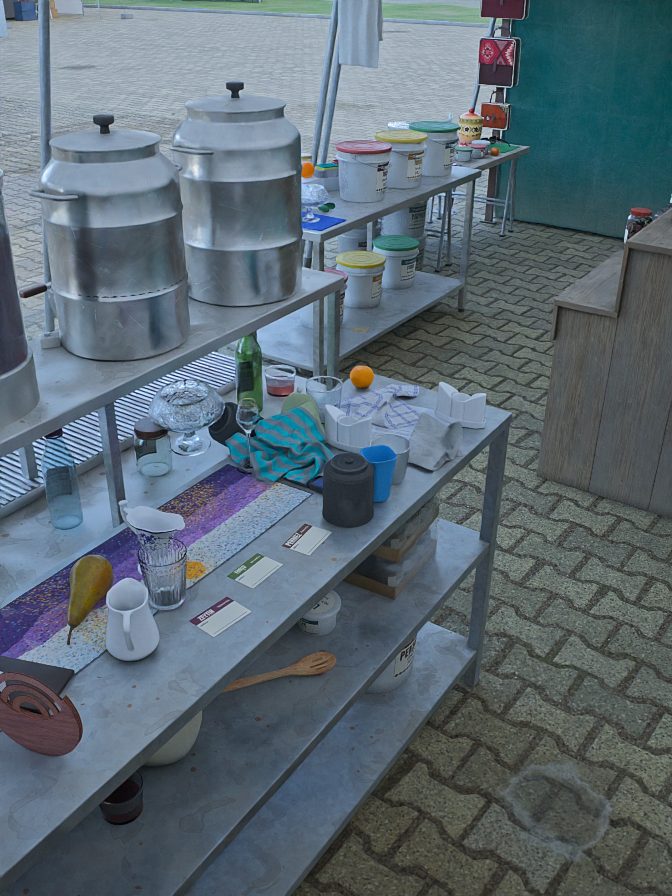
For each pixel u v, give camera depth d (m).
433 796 2.190
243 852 1.890
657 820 2.129
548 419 3.399
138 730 1.250
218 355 2.533
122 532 1.672
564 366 3.271
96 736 1.239
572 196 6.499
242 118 1.878
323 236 3.665
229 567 1.583
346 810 1.986
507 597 2.871
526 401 4.116
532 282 5.594
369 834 2.094
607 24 5.900
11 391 1.520
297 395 1.975
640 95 5.956
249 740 1.699
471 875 2.000
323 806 1.995
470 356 4.573
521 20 6.202
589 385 3.245
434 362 4.492
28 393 1.564
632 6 5.765
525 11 5.961
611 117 6.135
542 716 2.424
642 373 3.112
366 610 2.038
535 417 3.983
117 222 1.636
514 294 5.392
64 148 1.611
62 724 1.161
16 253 6.036
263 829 1.941
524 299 5.316
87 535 1.802
